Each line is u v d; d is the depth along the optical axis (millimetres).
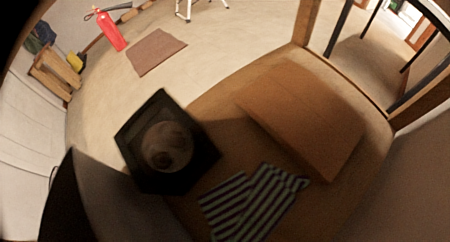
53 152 536
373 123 495
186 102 775
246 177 435
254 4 1155
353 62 889
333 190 430
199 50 905
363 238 322
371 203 414
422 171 260
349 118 452
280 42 920
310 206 419
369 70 875
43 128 449
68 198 177
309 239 392
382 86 834
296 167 451
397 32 1296
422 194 218
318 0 363
